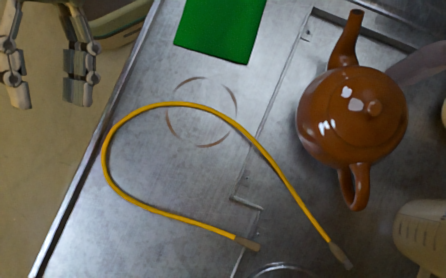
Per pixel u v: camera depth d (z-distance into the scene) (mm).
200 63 561
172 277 540
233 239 523
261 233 541
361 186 445
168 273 540
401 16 560
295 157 551
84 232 545
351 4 566
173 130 554
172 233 544
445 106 519
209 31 558
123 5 1225
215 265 541
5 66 335
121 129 555
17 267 1426
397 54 561
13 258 1429
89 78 376
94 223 546
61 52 1483
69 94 394
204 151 552
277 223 544
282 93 557
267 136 553
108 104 545
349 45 479
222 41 554
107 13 1223
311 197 547
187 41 558
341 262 530
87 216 546
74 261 542
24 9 1496
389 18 564
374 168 549
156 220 545
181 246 543
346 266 527
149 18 554
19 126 1464
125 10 1226
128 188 549
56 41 1486
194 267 540
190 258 541
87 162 540
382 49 561
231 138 553
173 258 542
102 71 1477
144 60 562
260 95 557
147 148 553
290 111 555
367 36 563
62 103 1469
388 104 427
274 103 556
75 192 541
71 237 544
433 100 555
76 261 542
